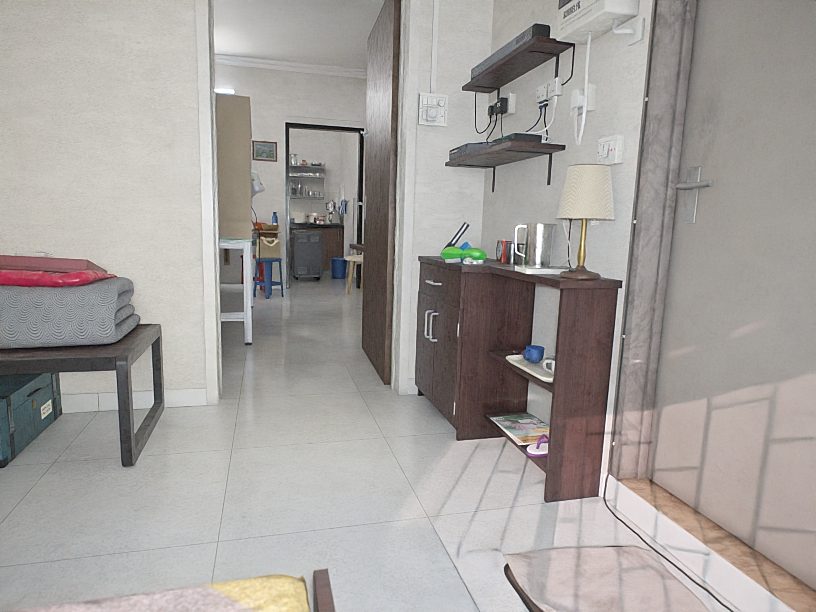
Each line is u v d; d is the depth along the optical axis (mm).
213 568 1303
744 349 1313
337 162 9100
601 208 1540
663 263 1549
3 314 1763
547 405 2052
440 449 2042
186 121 2243
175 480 1736
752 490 1295
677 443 1532
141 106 2191
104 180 2199
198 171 2286
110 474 1762
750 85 1289
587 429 1662
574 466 1672
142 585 1235
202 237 2313
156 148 2230
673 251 1540
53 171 2147
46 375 2112
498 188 2466
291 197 8989
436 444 2088
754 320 1285
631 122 1564
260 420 2281
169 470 1803
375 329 3085
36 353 1759
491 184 2542
